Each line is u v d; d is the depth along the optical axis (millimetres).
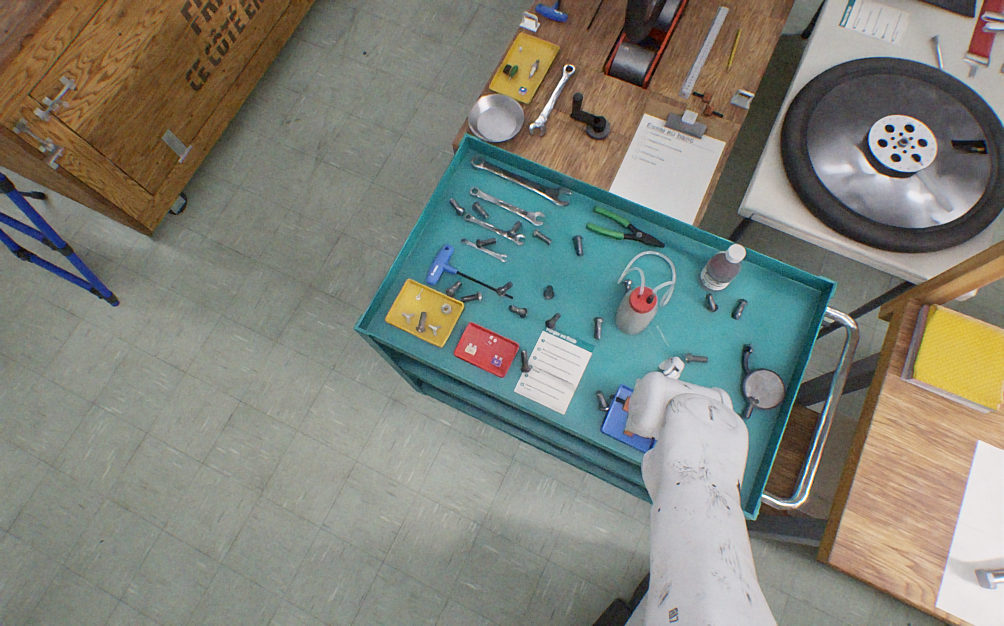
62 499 1855
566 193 1202
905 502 976
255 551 1789
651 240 1158
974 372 1004
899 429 1010
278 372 1948
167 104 1815
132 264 2082
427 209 1172
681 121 1442
